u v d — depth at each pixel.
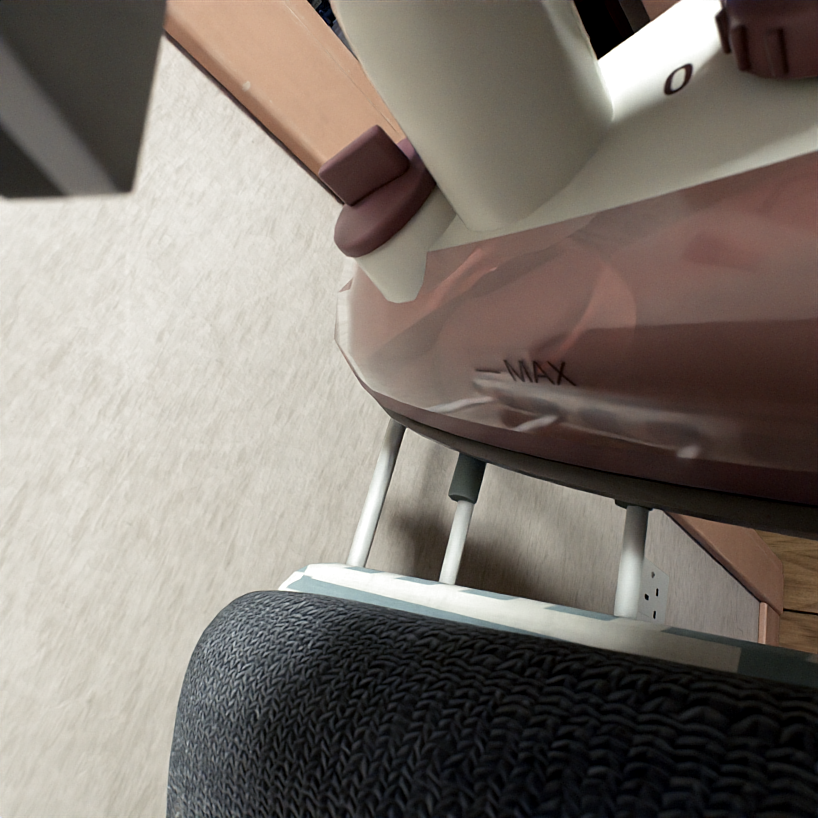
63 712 0.211
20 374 0.212
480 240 0.111
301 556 0.289
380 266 0.132
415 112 0.092
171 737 0.237
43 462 0.214
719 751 0.060
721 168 0.075
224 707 0.114
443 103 0.089
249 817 0.098
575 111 0.092
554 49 0.086
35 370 0.215
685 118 0.085
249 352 0.279
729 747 0.060
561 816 0.063
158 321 0.249
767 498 0.113
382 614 0.116
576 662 0.080
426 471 0.359
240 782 0.102
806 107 0.070
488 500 0.400
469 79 0.085
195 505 0.253
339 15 0.087
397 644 0.099
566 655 0.083
